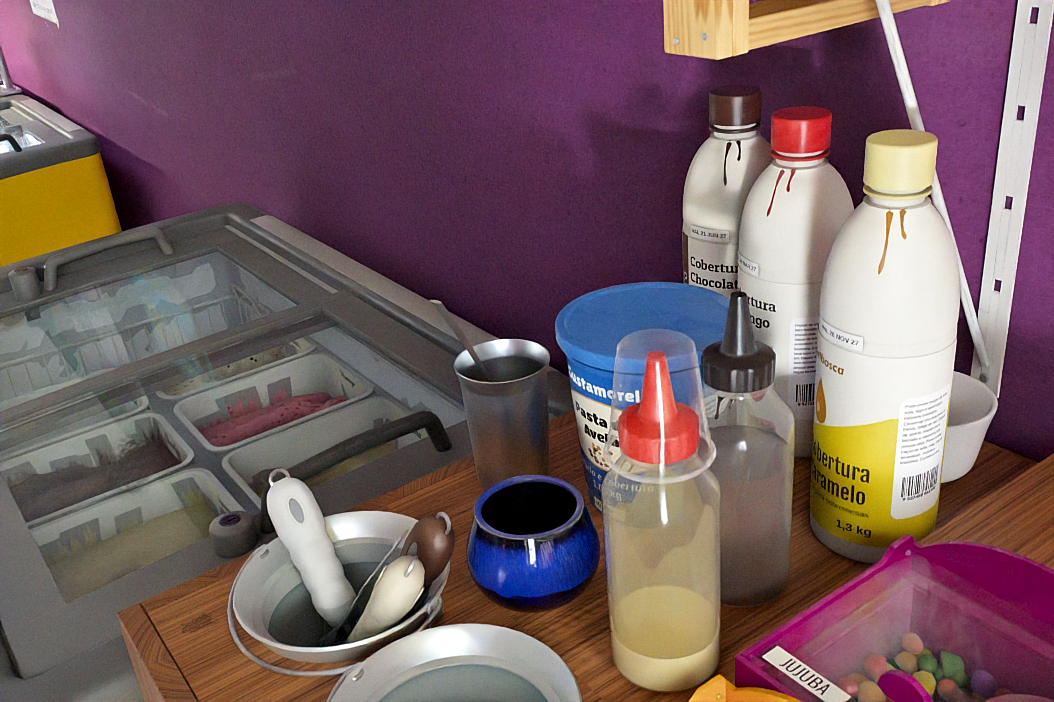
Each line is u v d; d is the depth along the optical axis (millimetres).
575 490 627
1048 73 637
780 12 588
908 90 575
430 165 1329
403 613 592
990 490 693
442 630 589
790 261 677
